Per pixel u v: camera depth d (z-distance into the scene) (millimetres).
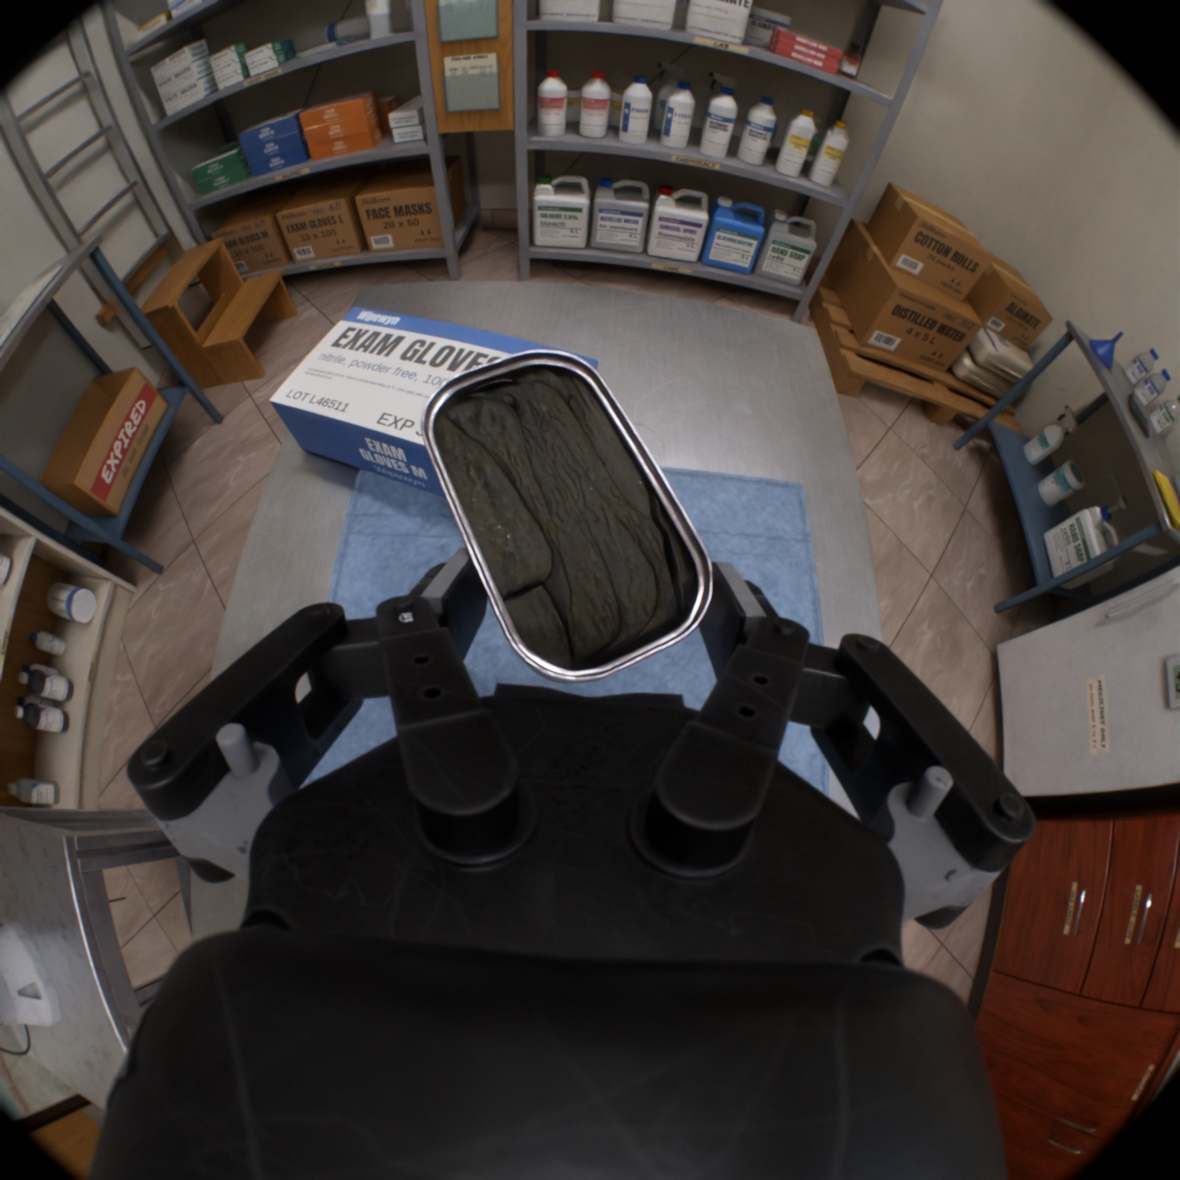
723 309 457
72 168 395
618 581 130
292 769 76
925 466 1356
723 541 359
